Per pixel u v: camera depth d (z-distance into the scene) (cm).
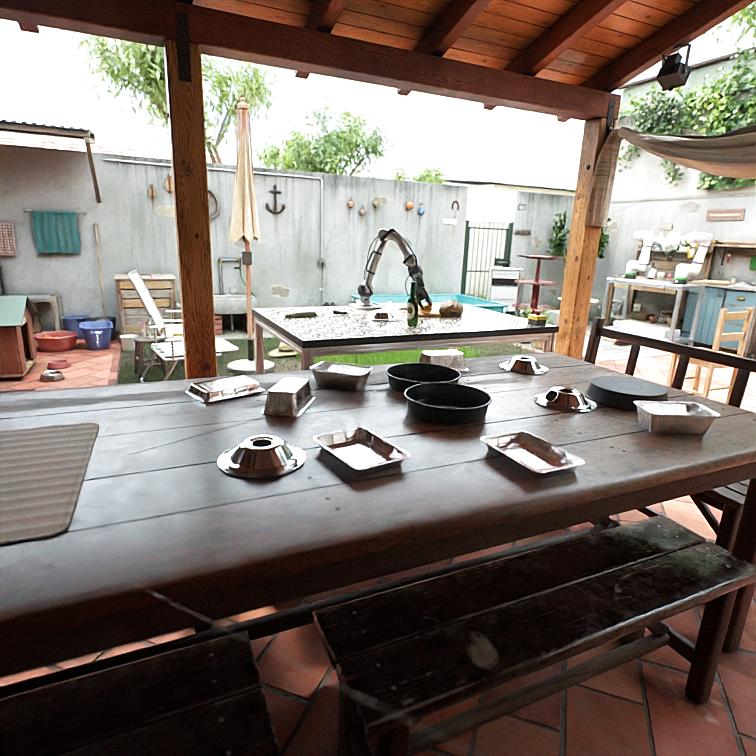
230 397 160.9
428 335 241.9
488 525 100.3
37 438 123.8
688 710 148.9
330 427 139.4
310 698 148.0
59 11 206.2
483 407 147.8
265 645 166.2
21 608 69.9
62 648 77.0
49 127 486.6
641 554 146.0
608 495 113.4
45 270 593.2
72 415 141.0
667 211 760.1
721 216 689.6
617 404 165.4
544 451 127.7
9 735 87.6
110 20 213.7
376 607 121.0
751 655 170.1
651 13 280.6
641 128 772.0
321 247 720.6
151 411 146.5
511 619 118.9
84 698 94.9
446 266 815.6
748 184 657.0
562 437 139.0
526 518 112.6
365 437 131.3
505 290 808.2
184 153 237.4
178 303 662.5
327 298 745.9
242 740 88.3
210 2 246.8
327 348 221.8
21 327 476.4
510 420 151.1
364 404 159.8
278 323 252.9
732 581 135.9
